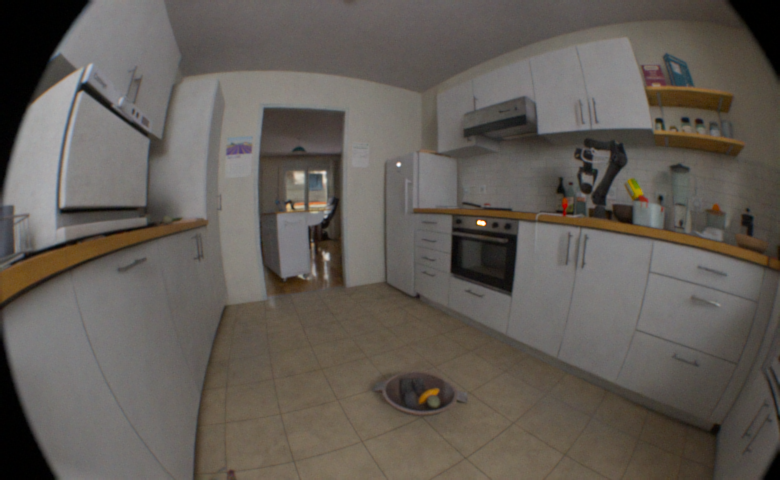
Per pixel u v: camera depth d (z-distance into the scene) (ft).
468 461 2.427
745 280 0.965
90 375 0.474
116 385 0.753
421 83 8.375
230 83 5.374
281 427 2.799
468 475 2.207
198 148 4.238
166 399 1.521
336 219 23.851
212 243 5.408
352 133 8.297
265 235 11.132
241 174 6.536
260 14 3.073
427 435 2.927
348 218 8.940
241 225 6.895
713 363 1.348
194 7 1.701
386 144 9.115
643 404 2.484
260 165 18.684
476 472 2.238
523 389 3.736
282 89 6.485
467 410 3.392
